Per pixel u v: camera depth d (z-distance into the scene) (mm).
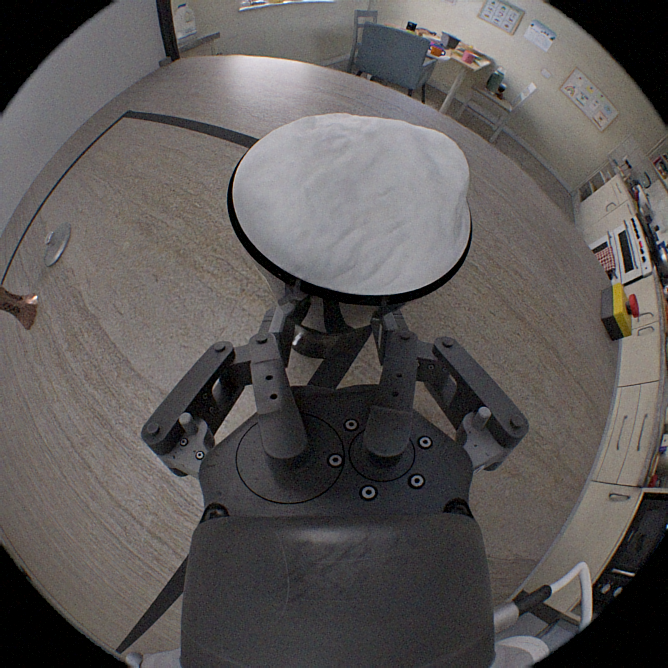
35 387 152
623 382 636
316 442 72
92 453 155
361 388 92
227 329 198
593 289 268
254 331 200
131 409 173
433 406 202
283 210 53
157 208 213
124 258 199
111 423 167
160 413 77
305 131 59
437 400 110
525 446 203
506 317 228
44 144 166
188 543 152
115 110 255
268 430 66
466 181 50
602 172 1126
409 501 55
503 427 69
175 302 197
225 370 108
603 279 282
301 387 93
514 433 66
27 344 159
